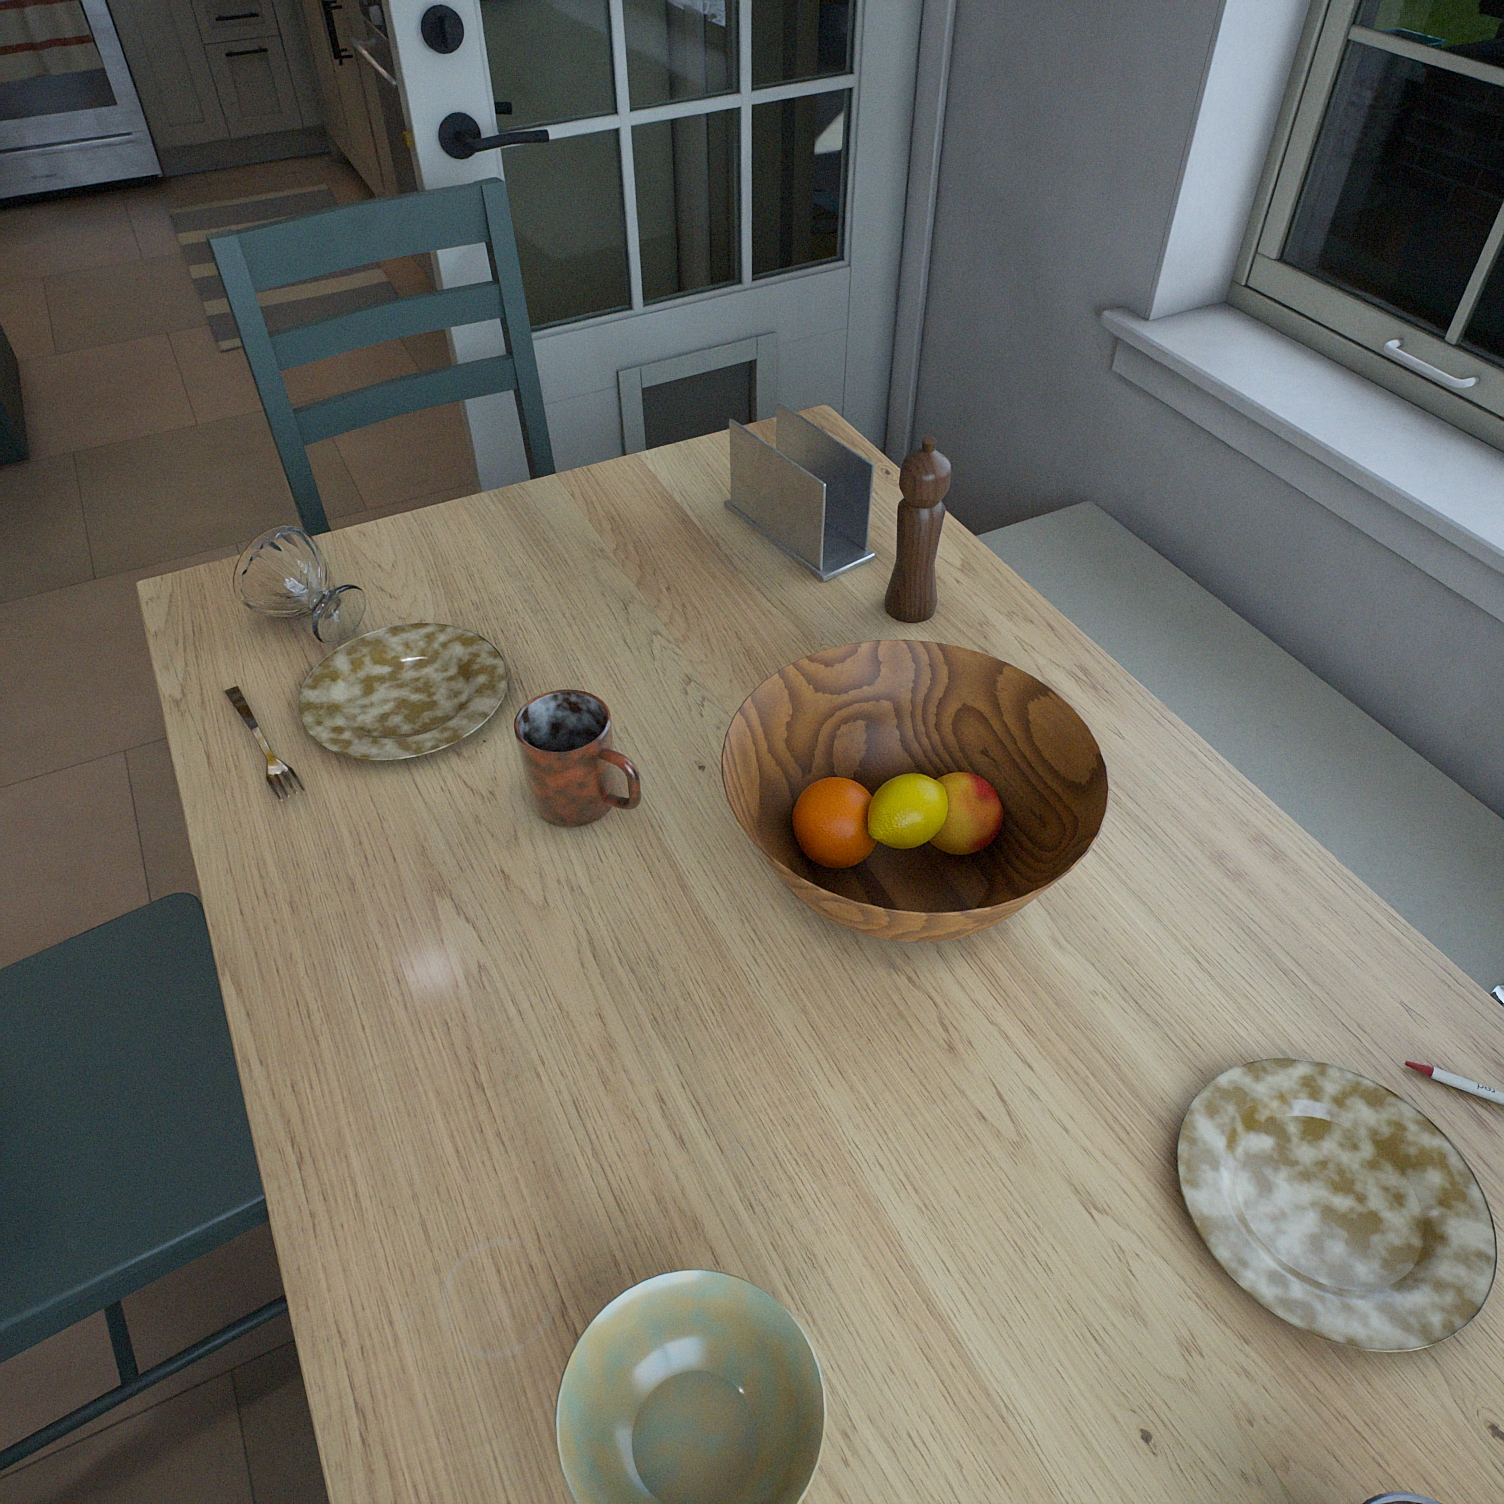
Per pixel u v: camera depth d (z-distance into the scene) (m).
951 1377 0.716
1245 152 1.645
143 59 4.075
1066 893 0.982
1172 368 1.701
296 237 1.568
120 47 3.965
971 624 1.239
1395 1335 0.718
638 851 1.017
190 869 1.989
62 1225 1.094
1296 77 1.587
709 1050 0.878
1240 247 1.757
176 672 1.190
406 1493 0.674
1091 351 1.901
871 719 1.046
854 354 2.377
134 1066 1.212
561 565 1.318
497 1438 0.693
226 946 0.948
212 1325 1.463
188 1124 1.166
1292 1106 0.833
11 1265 1.068
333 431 1.724
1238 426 1.659
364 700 1.152
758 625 1.239
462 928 0.959
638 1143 0.825
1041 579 1.795
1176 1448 0.688
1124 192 1.730
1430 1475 0.677
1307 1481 0.676
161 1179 1.125
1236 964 0.930
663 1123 0.836
